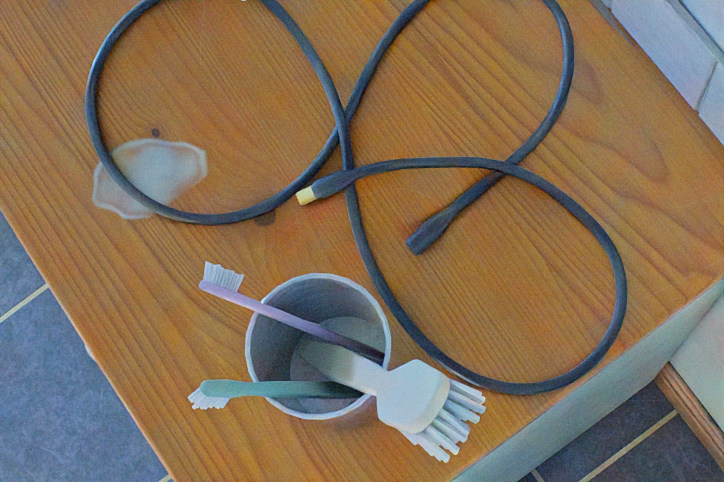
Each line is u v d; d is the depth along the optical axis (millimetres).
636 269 865
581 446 1682
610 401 1428
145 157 929
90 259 917
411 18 928
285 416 872
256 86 931
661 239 868
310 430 868
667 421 1676
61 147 940
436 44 921
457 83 912
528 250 878
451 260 883
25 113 950
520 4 920
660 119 887
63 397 1788
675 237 867
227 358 887
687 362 1506
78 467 1761
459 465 850
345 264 892
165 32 951
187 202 917
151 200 913
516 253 878
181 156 926
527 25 916
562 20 905
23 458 1774
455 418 655
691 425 1643
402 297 881
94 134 930
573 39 909
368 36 929
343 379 764
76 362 1797
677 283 859
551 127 892
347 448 862
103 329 903
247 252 903
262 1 938
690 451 1662
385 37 919
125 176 928
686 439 1666
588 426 1627
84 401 1782
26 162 941
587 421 1487
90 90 939
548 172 889
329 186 888
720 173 873
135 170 928
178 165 924
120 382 892
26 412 1789
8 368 1808
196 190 918
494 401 857
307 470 862
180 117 933
